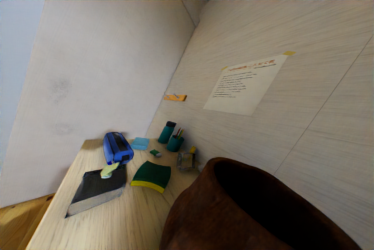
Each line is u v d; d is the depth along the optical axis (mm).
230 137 304
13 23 284
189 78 567
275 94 252
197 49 593
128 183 179
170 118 597
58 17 321
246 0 415
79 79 413
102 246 97
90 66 419
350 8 201
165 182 185
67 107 425
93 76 439
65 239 94
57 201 122
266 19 327
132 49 493
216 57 451
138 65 543
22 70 324
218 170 128
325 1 232
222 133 327
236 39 396
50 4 303
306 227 68
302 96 216
